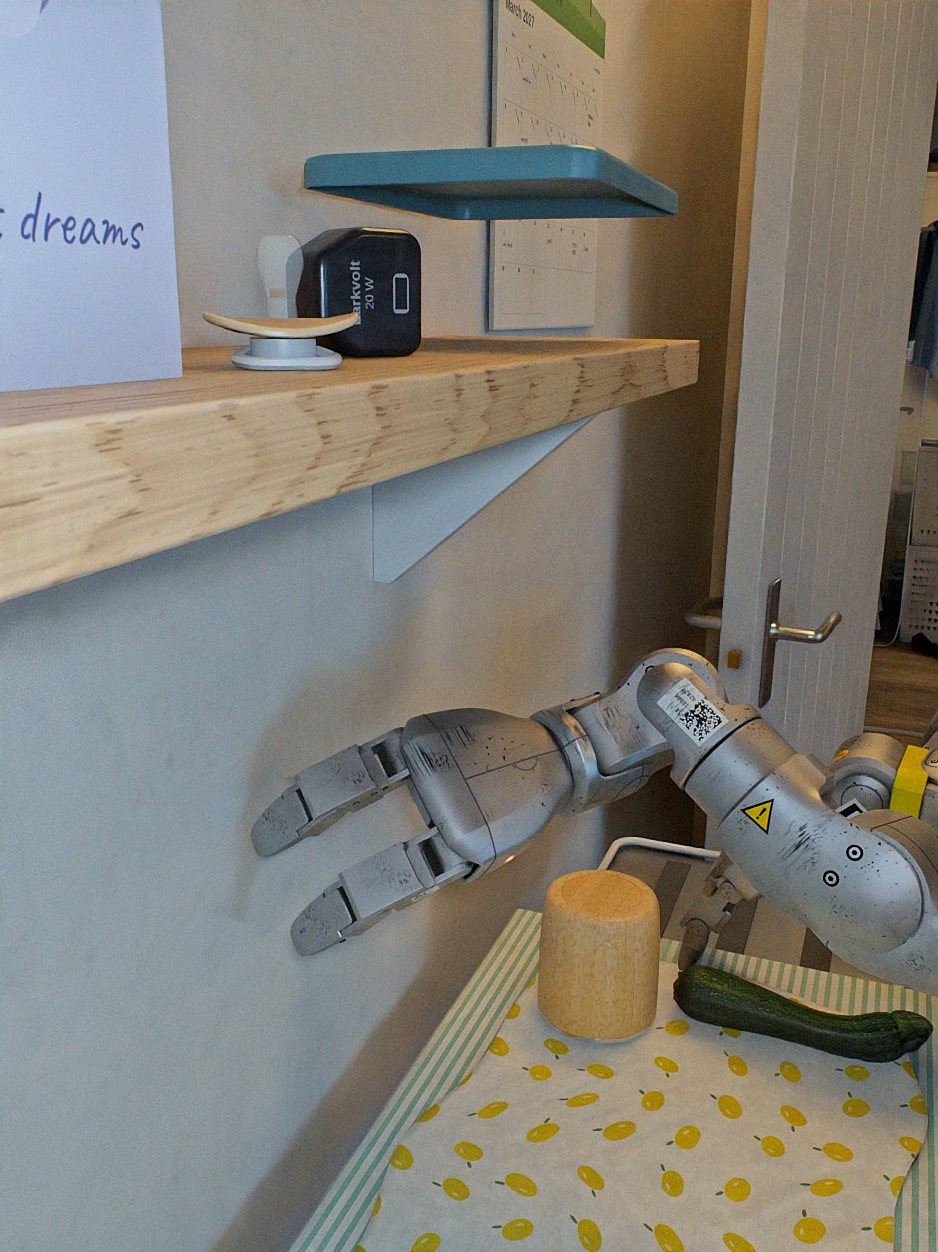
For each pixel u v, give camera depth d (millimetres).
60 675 457
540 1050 780
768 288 1152
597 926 764
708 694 597
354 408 285
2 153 238
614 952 766
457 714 588
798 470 1318
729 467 2069
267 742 621
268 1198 683
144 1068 544
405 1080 751
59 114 251
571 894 799
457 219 736
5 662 428
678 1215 639
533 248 930
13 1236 468
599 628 1330
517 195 696
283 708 634
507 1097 733
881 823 555
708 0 1529
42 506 184
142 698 510
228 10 515
